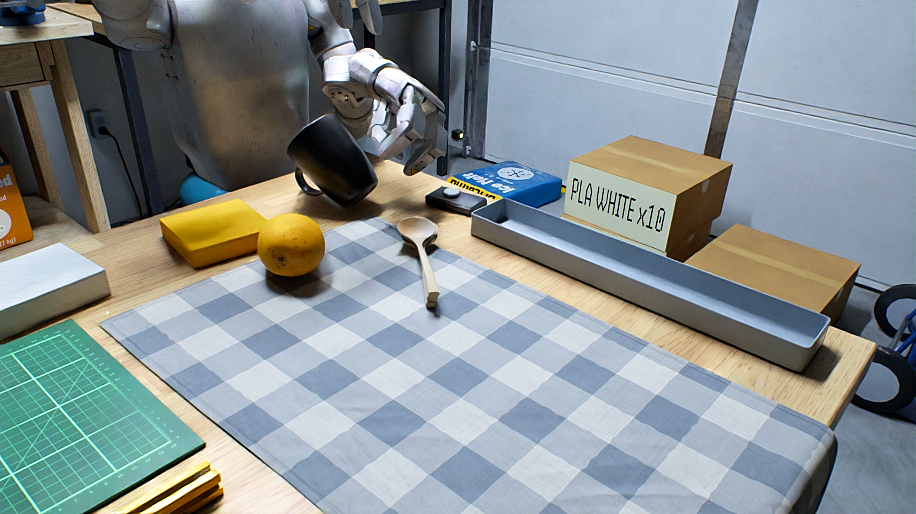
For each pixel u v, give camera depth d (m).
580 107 3.029
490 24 3.199
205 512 0.462
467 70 3.330
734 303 0.707
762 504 0.480
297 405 0.555
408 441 0.525
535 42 3.069
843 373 0.620
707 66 2.592
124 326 0.645
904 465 1.728
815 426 0.555
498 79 3.283
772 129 2.513
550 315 0.686
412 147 3.685
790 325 0.675
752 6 2.413
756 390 0.595
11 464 0.490
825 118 2.396
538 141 3.251
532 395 0.577
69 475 0.482
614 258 0.789
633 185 2.250
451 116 3.655
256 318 0.663
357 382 0.585
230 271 0.742
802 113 2.434
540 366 0.612
